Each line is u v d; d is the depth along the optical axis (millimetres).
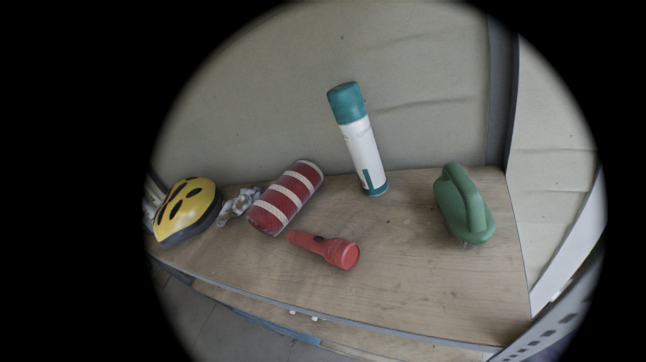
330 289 319
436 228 341
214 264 442
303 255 384
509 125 335
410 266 308
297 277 352
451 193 334
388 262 323
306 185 463
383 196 436
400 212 390
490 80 300
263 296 346
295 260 381
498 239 295
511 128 323
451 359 538
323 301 308
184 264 480
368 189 432
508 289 245
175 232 500
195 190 558
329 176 557
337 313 289
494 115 339
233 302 887
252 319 1235
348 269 319
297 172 464
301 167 475
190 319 2067
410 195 414
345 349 1018
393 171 488
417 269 301
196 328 1959
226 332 1844
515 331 211
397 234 356
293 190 440
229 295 923
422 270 298
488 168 404
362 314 278
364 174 403
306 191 463
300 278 349
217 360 1648
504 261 271
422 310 260
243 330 1818
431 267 297
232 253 450
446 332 234
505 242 289
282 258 394
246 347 1689
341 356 1463
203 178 602
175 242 507
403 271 305
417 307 264
